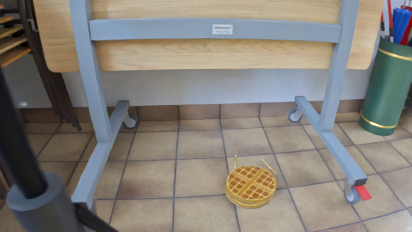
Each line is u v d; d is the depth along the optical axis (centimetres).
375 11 91.0
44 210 14.3
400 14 103.1
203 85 121.9
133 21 70.3
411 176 100.3
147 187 85.2
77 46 68.6
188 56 83.7
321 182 96.0
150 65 82.0
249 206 81.4
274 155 109.1
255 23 79.0
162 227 71.6
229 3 79.0
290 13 84.8
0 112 11.7
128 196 80.2
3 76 11.7
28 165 13.7
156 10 74.8
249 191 84.6
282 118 136.9
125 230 68.3
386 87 117.7
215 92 124.9
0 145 12.1
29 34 71.1
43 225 14.5
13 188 14.7
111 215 72.3
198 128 121.8
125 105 108.8
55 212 15.0
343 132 128.9
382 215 81.7
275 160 106.0
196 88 121.8
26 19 68.8
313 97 138.8
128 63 79.9
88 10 66.6
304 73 131.0
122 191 81.7
